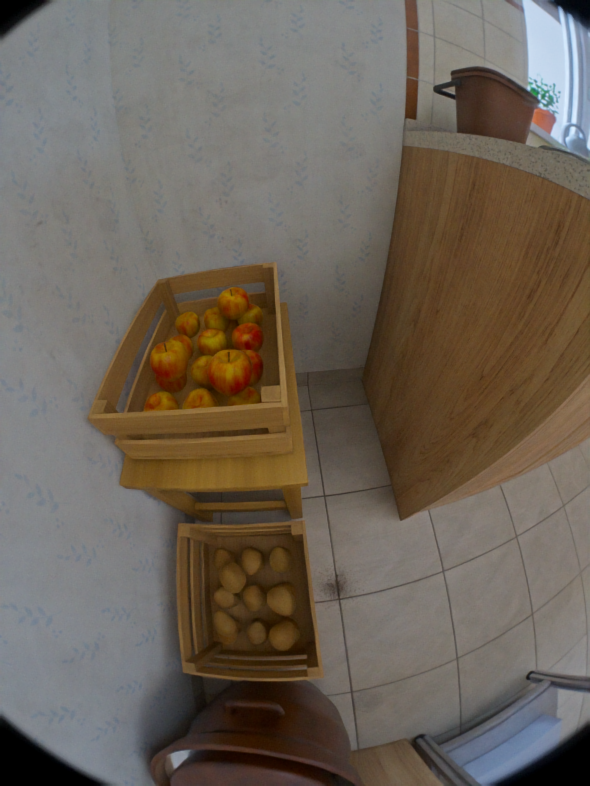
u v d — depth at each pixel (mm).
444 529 652
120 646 198
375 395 897
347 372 1014
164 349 404
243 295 501
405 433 661
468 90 194
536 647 256
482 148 210
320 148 423
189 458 400
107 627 201
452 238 360
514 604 415
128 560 338
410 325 583
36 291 218
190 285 571
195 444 362
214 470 399
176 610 421
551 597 372
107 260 387
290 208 534
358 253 640
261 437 363
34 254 201
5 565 97
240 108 332
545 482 681
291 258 639
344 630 479
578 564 406
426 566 583
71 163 213
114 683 125
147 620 305
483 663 301
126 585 301
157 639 299
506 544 570
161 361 381
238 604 523
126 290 468
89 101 171
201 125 347
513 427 277
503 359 294
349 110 349
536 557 502
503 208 226
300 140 406
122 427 313
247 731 120
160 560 446
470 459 378
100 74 146
